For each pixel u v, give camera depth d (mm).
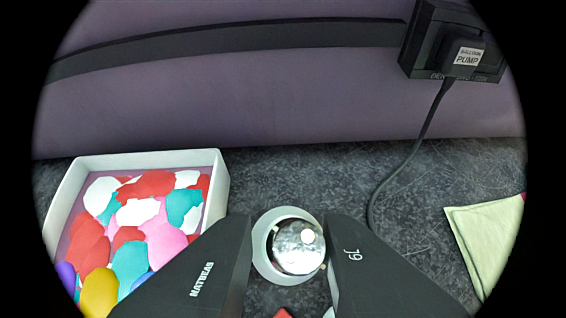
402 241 229
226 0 176
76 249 196
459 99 262
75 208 231
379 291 62
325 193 271
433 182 272
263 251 105
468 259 205
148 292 62
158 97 253
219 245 86
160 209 224
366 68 231
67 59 188
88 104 253
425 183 272
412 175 281
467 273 200
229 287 66
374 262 74
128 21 182
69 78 220
